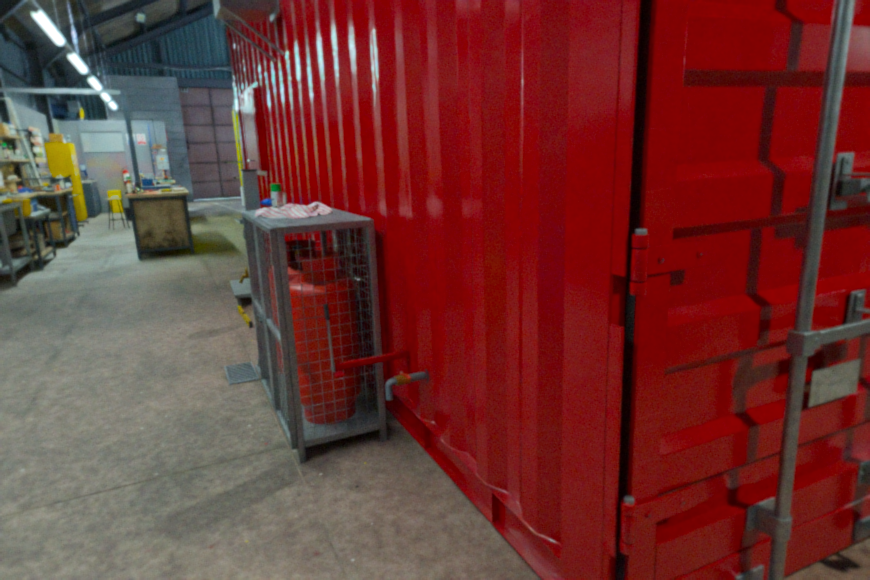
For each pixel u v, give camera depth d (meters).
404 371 2.568
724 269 1.367
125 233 11.134
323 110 3.120
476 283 1.779
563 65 1.318
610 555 1.390
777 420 1.523
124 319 5.004
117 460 2.636
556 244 1.421
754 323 1.405
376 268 2.509
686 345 1.320
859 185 1.347
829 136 1.262
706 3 1.183
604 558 1.383
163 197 7.957
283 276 2.344
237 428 2.894
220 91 19.526
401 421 2.684
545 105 1.364
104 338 4.481
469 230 1.857
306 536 2.053
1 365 3.967
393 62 2.244
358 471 2.457
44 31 13.777
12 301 5.831
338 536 2.046
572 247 1.324
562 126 1.349
